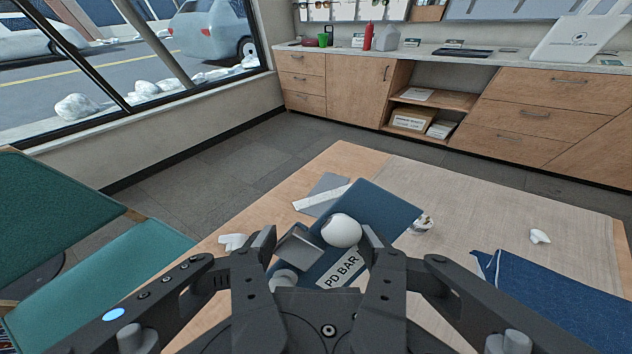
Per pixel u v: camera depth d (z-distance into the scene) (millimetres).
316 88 1850
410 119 1659
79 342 53
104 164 1376
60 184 549
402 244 389
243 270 79
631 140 1005
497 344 58
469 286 74
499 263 343
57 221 566
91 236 1237
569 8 1009
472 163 1532
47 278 1038
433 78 1604
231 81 1803
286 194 507
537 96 1074
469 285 74
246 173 1601
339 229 112
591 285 319
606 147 1075
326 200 480
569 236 381
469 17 1219
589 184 1298
